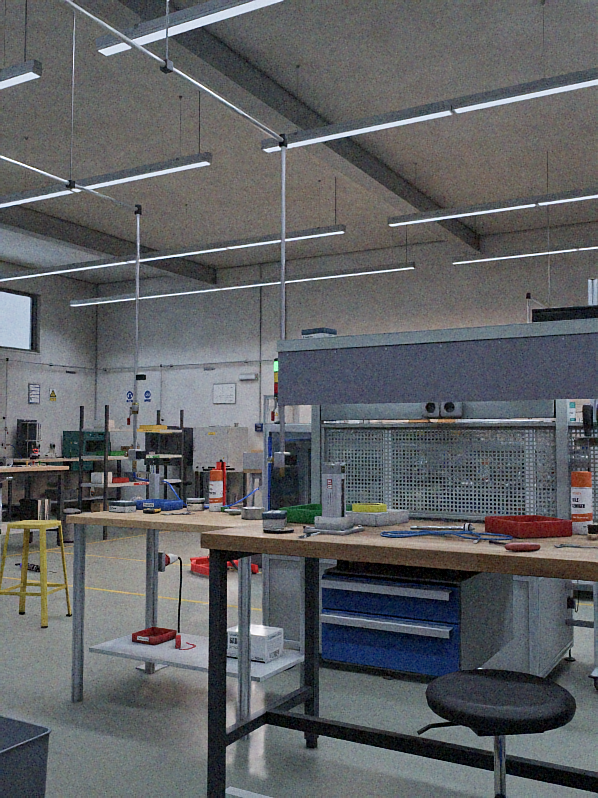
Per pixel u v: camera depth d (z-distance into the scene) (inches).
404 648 90.55
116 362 550.87
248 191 352.63
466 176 331.90
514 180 336.85
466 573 94.53
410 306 445.43
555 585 158.18
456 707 69.76
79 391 545.57
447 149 301.18
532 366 99.62
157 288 536.09
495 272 422.54
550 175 330.39
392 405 119.45
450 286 434.47
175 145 297.78
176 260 477.78
